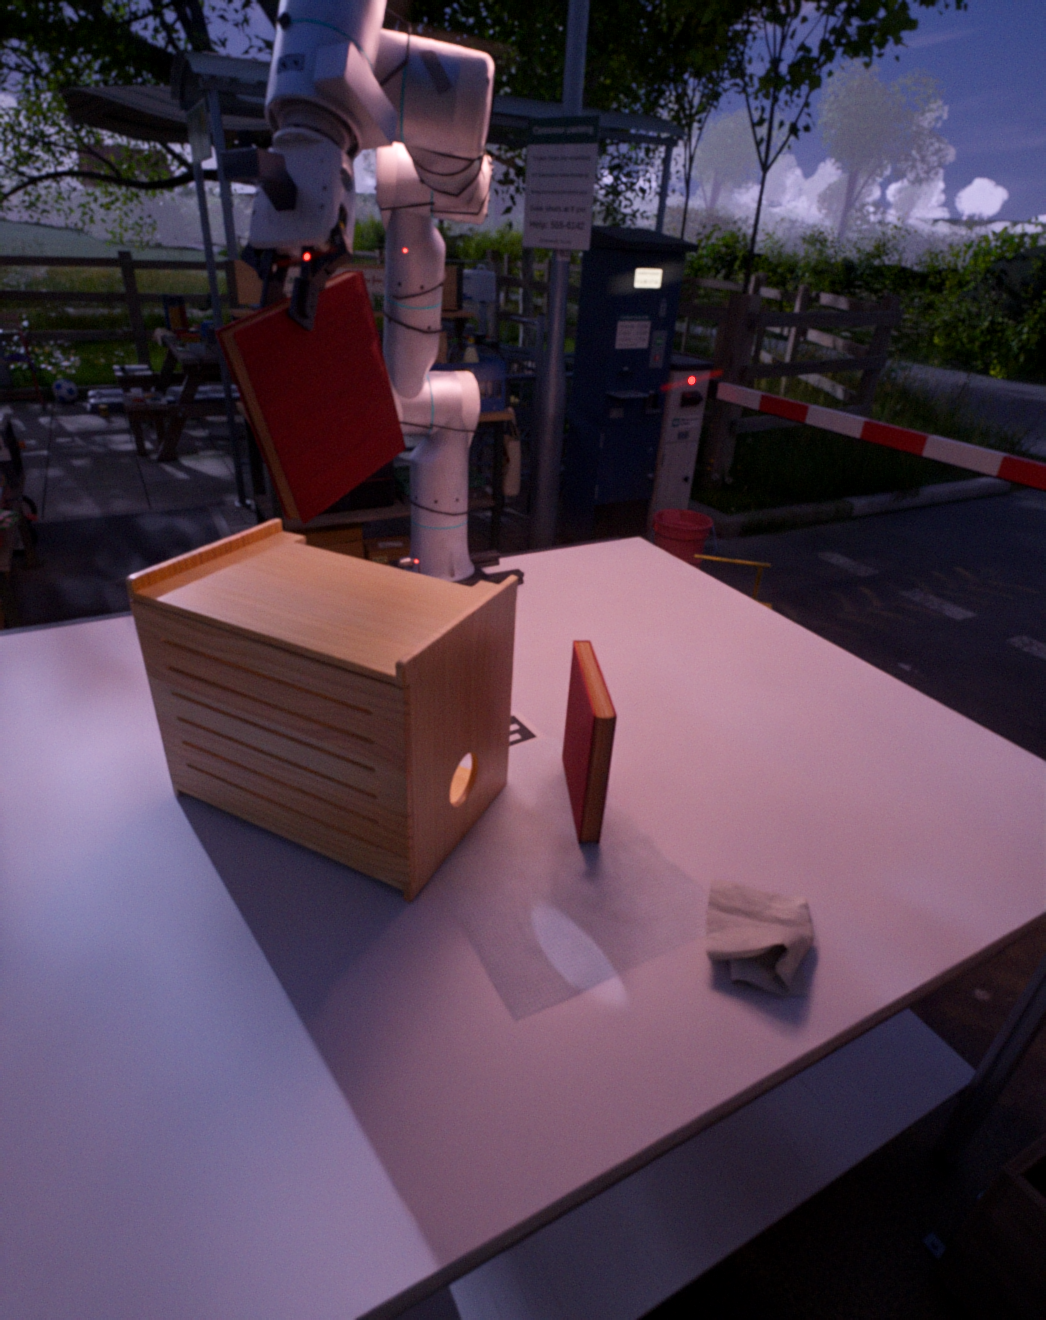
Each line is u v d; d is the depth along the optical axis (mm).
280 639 802
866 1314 1276
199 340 5722
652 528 4426
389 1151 651
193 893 892
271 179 680
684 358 4169
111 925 846
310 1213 607
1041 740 2847
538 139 3314
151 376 6337
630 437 4066
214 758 955
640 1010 782
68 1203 606
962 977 1887
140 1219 598
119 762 1101
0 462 3426
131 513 4600
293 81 705
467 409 1487
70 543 4131
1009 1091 1632
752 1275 1317
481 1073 715
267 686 843
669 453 4227
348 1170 636
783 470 5549
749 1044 754
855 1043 1463
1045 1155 1177
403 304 1318
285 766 891
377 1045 735
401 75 804
